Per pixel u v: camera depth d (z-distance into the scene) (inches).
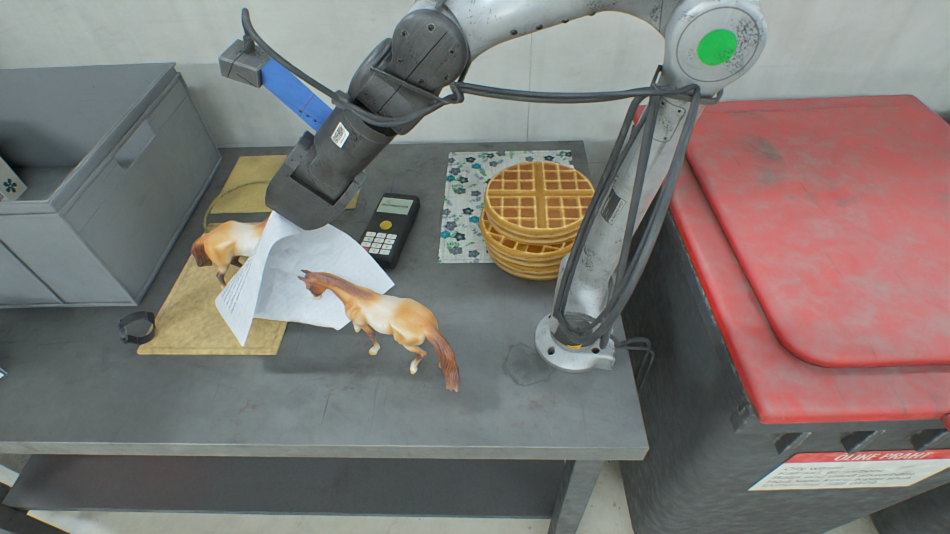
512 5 15.39
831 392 21.54
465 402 26.34
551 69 40.10
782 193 28.94
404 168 40.47
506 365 27.75
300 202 23.20
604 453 24.88
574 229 28.89
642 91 15.40
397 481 46.19
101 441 25.67
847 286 24.16
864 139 32.18
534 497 44.76
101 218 28.84
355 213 36.96
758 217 27.66
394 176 39.81
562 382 26.90
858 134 32.58
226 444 25.32
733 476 30.99
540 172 32.35
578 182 31.33
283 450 25.64
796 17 36.67
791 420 21.28
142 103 32.46
